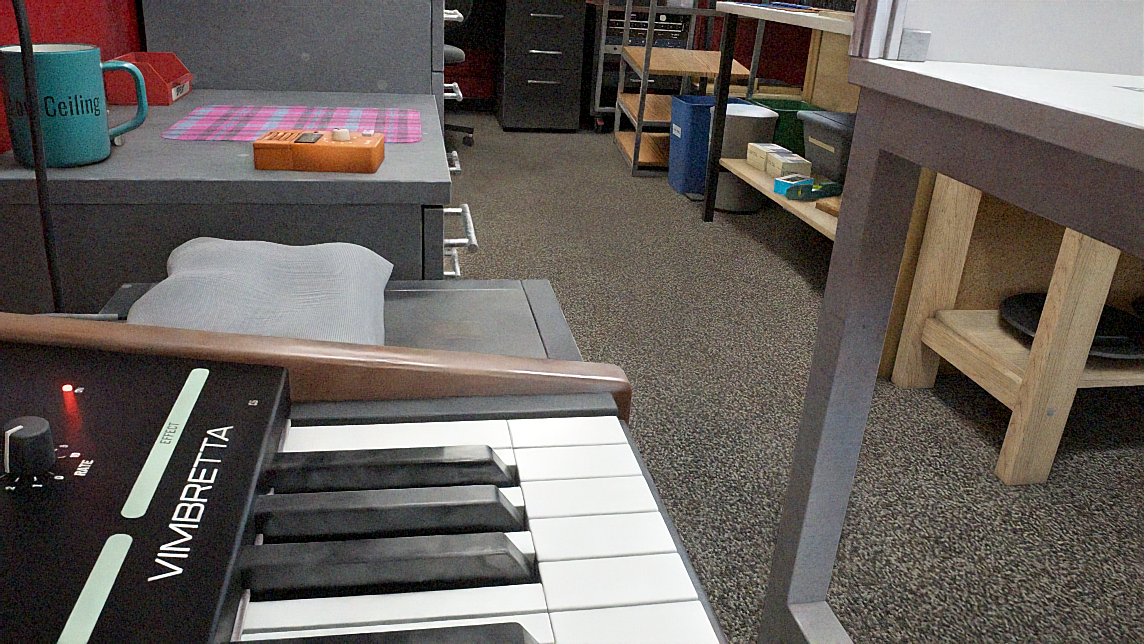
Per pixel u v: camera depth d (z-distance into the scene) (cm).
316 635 23.8
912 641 120.3
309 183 71.3
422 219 79.3
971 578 134.1
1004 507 153.4
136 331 34.5
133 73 73.0
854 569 134.8
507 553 26.2
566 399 37.4
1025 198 55.8
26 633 19.9
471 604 25.4
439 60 125.4
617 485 31.8
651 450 165.1
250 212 71.7
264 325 49.4
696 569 132.8
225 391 32.4
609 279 253.6
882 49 73.5
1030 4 76.8
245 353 34.7
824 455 86.0
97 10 100.9
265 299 52.8
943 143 64.4
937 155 65.1
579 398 37.6
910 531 145.1
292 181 71.0
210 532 24.7
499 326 63.1
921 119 67.0
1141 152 45.3
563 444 34.4
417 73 125.2
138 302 50.4
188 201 70.0
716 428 174.6
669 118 375.1
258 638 23.6
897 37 72.6
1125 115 49.2
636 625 25.0
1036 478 160.9
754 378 197.4
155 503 25.4
